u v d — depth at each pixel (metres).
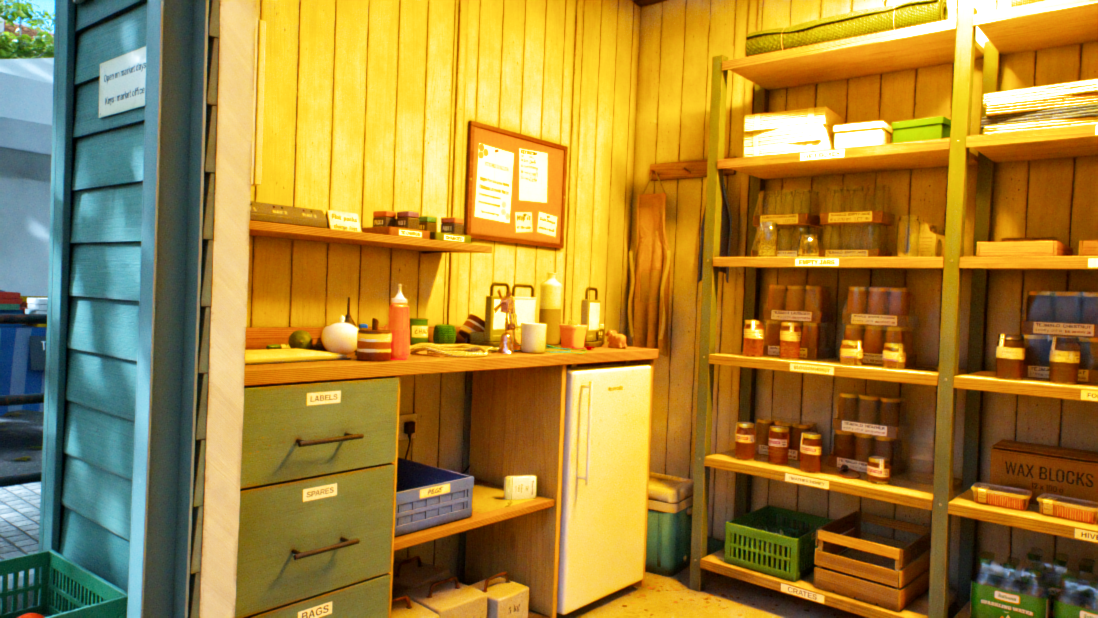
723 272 3.255
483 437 2.747
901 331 2.684
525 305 2.837
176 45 1.453
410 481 2.464
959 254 2.366
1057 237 2.549
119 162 1.710
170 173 1.454
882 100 2.905
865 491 2.530
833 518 2.999
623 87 3.532
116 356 1.699
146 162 1.413
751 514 3.018
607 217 3.481
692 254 3.409
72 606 1.728
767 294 3.183
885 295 2.718
